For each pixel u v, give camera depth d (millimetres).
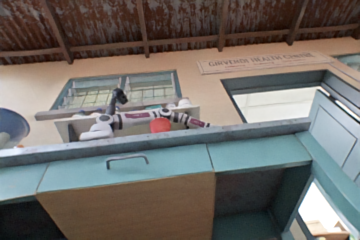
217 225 914
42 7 2159
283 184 822
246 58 2381
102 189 573
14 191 564
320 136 2271
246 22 2556
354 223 501
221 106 1711
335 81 2021
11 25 2255
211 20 2474
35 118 1631
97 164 620
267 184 850
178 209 672
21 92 2018
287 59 2315
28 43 2389
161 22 2429
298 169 713
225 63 2302
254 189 859
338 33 2799
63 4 2166
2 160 620
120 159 588
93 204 606
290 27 2602
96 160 633
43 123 1624
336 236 3357
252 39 2707
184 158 624
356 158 1850
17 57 2494
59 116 1647
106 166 598
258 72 2151
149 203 635
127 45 2505
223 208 913
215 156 631
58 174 597
